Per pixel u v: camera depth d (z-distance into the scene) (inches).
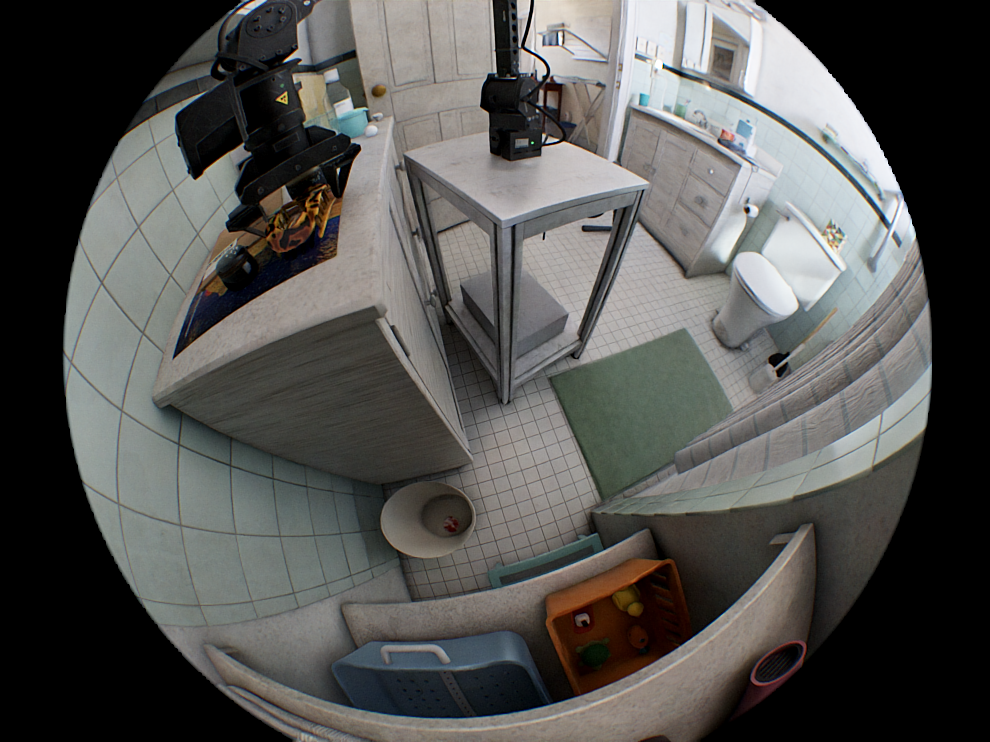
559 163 18.59
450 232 60.97
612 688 2.56
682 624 8.50
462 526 30.71
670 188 46.74
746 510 7.54
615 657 10.26
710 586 8.96
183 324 6.61
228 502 8.61
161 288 6.08
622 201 18.05
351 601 14.92
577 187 16.14
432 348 24.75
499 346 26.73
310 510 16.60
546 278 52.08
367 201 9.17
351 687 5.73
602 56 50.98
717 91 27.55
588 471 34.04
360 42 17.88
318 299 6.42
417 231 28.51
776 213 32.52
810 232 22.06
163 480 4.33
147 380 4.84
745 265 31.55
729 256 50.00
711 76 23.93
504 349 25.65
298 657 5.41
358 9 11.24
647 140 45.45
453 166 18.47
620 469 33.59
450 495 32.84
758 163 29.25
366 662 7.43
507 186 16.07
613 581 12.13
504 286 18.48
